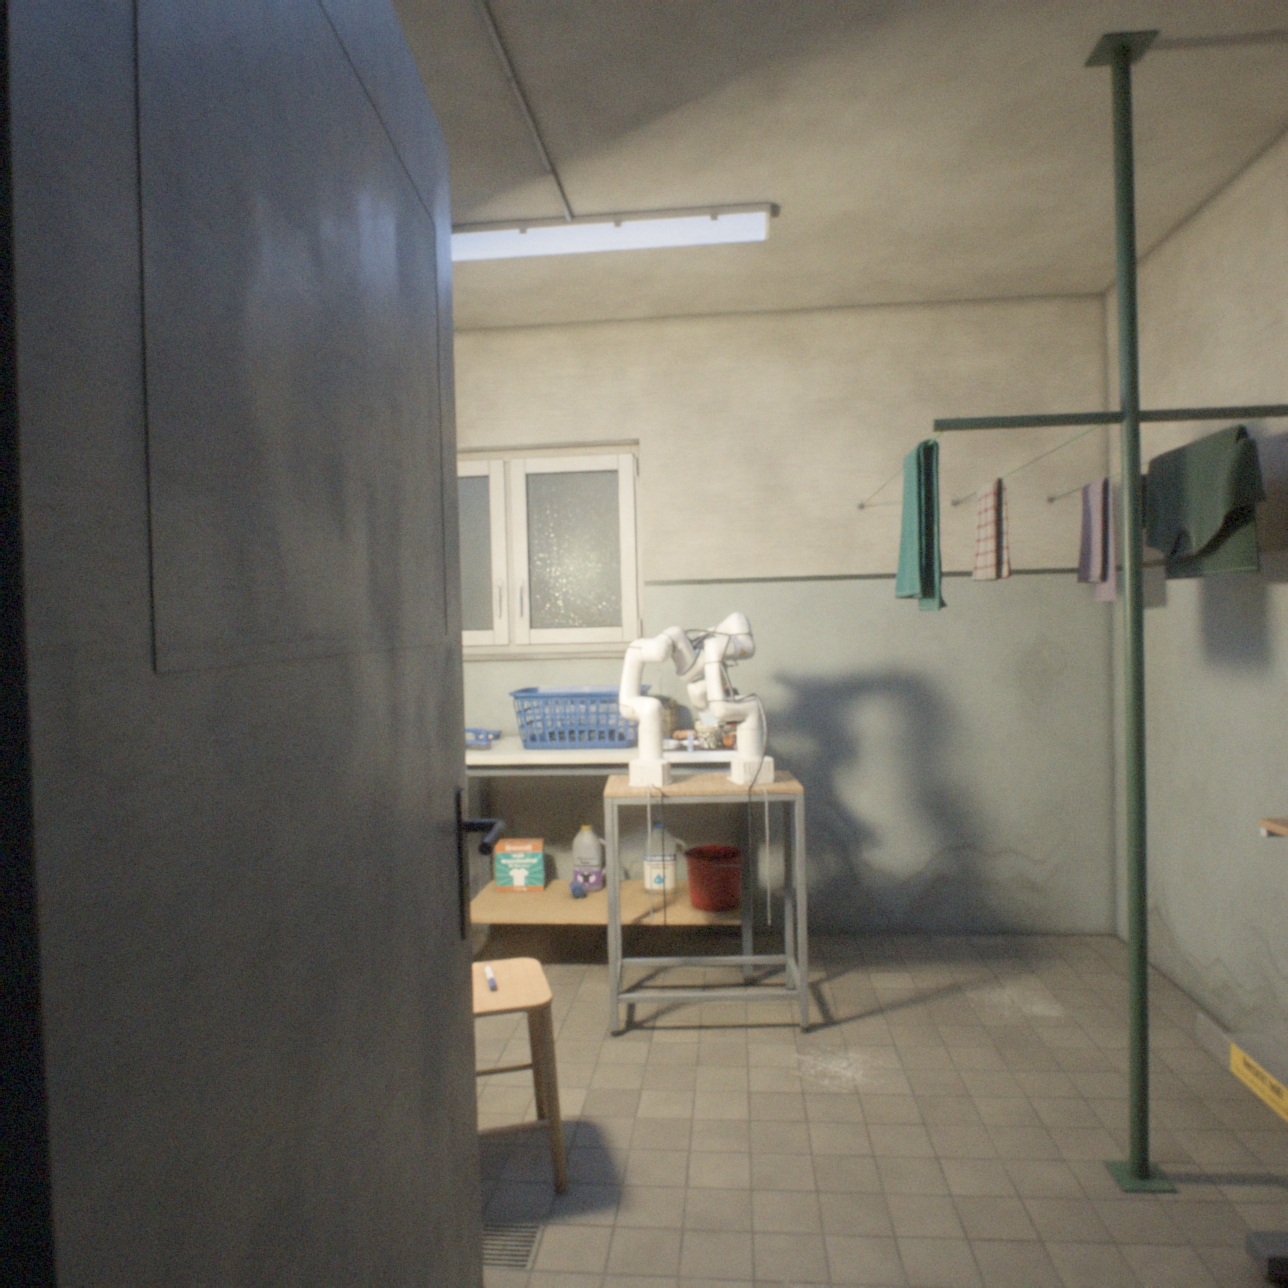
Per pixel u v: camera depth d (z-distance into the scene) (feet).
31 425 1.243
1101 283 11.831
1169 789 10.727
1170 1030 9.474
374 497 2.899
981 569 10.902
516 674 13.109
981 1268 6.089
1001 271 11.345
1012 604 12.408
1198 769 10.033
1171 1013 9.878
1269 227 8.424
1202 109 7.722
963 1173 7.149
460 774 4.165
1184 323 10.080
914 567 8.466
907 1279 6.016
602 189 8.945
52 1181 1.239
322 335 2.443
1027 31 6.638
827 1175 7.181
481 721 13.175
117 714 1.434
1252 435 8.817
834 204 9.397
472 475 13.496
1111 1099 8.169
